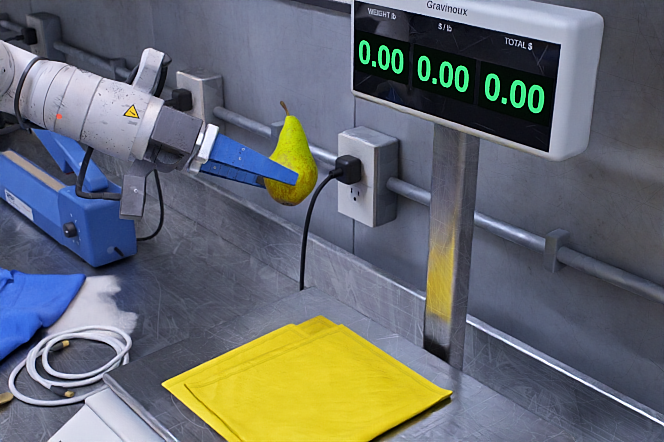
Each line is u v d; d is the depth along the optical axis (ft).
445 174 2.690
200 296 4.301
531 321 3.422
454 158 2.641
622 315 3.079
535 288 3.357
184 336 3.969
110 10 5.404
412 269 3.887
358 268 3.995
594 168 2.994
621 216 2.965
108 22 5.470
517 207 3.311
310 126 4.166
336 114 3.989
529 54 2.278
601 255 3.075
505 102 2.382
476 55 2.416
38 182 5.033
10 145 6.291
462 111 2.515
